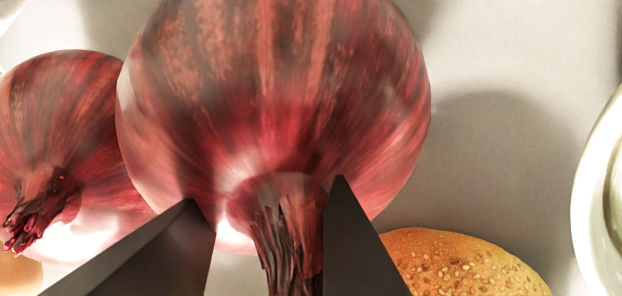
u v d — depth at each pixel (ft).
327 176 0.271
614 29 0.343
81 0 0.578
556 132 0.392
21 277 0.749
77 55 0.442
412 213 0.480
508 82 0.395
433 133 0.440
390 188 0.313
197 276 0.269
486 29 0.388
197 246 0.274
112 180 0.418
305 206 0.260
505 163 0.421
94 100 0.414
